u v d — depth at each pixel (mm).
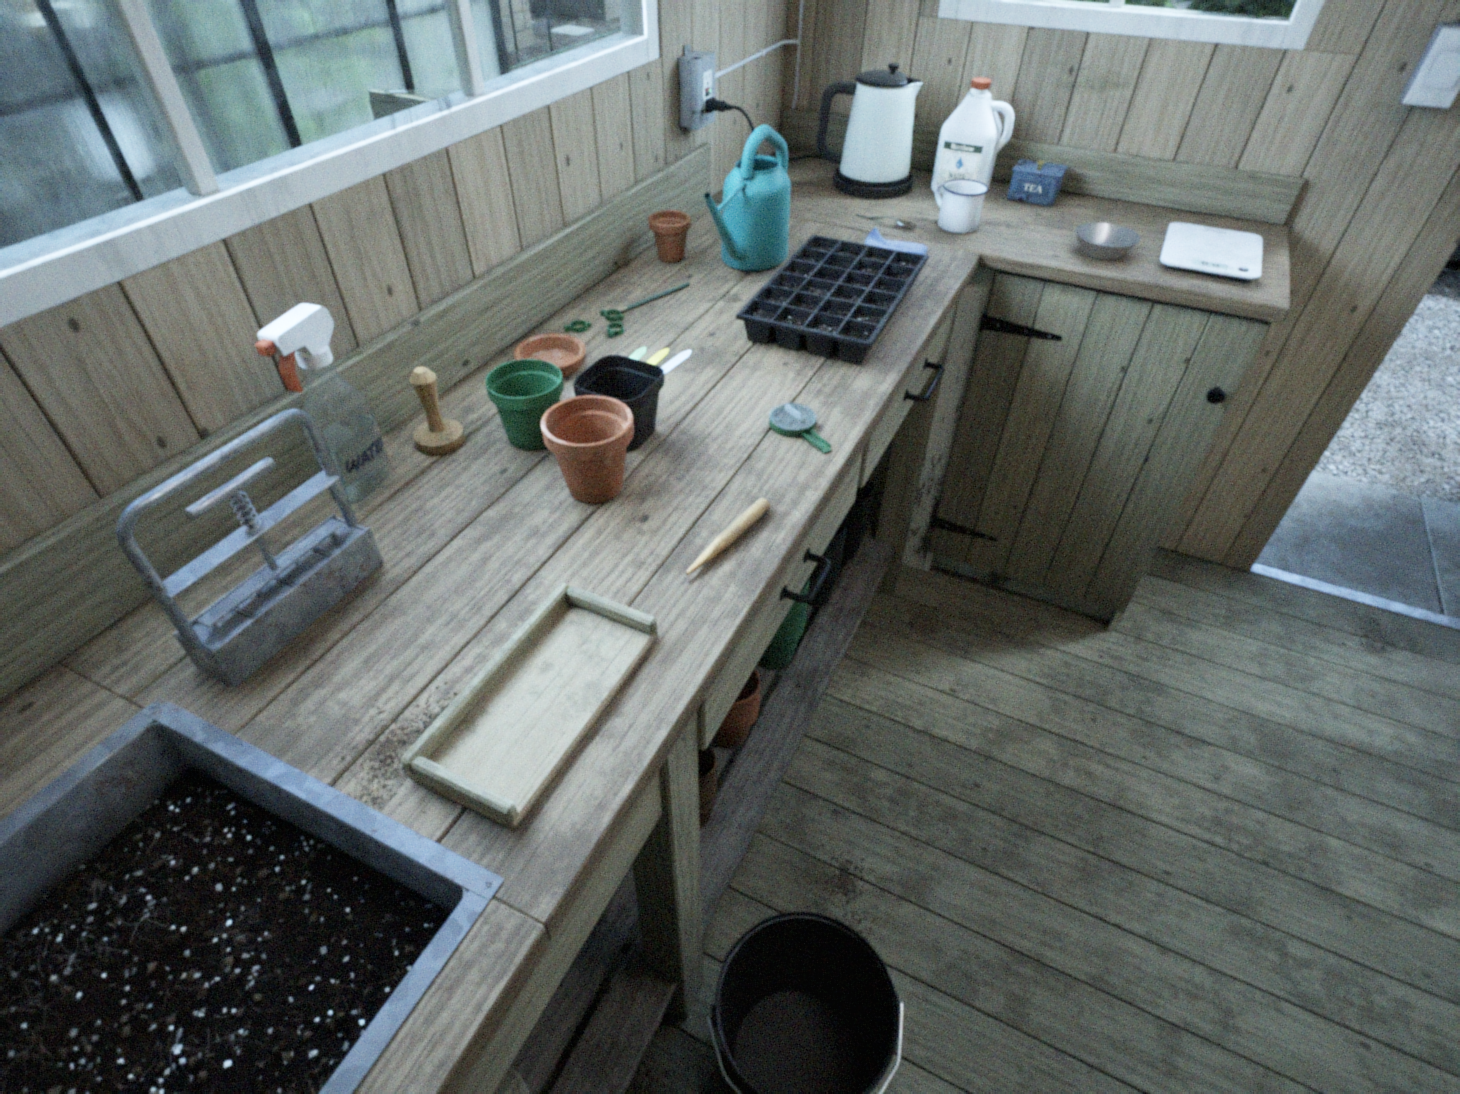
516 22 6564
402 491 1042
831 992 1404
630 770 746
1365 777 1776
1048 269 1571
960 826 1679
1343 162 1625
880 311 1321
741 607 898
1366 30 1500
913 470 1887
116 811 776
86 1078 631
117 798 773
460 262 1195
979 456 1909
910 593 2169
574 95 1310
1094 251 1569
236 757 752
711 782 1385
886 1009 1237
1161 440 1695
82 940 703
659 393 1219
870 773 1767
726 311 1415
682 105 1590
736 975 1302
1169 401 1639
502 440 1126
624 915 1370
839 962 1342
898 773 1770
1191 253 1563
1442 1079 1364
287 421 796
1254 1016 1427
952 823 1683
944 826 1678
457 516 1007
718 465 1089
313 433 829
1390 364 3079
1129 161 1761
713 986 1450
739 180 1444
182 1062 633
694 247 1613
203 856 760
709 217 1728
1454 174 1573
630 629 857
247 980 679
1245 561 2226
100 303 787
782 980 1420
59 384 777
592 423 1031
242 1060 639
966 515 2028
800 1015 1414
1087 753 1811
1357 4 1485
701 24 1582
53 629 818
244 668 814
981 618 2105
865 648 2027
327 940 701
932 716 1879
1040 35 1713
